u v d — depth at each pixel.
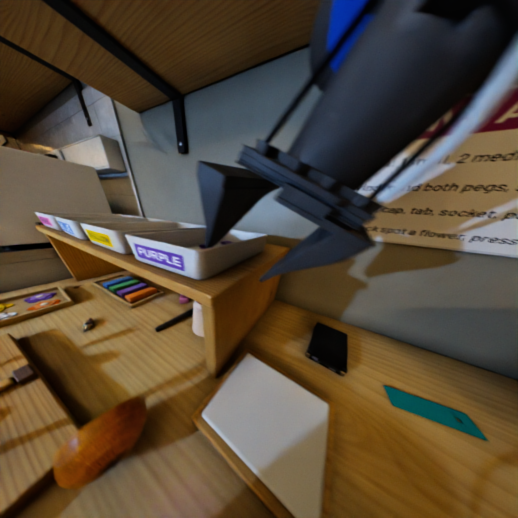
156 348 0.220
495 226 0.168
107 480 0.112
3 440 0.117
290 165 0.071
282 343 0.247
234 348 0.210
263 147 0.066
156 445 0.131
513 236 0.165
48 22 0.178
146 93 0.277
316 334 0.256
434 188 0.178
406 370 0.218
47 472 0.105
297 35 0.171
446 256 0.201
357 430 0.151
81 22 0.172
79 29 0.183
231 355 0.209
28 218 0.321
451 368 0.227
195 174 0.339
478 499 0.117
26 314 0.251
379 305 0.268
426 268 0.216
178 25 0.171
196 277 0.120
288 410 0.149
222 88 0.243
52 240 0.325
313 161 0.071
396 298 0.251
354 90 0.053
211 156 0.302
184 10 0.158
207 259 0.114
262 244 0.221
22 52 0.323
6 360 0.174
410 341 0.269
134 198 0.483
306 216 0.070
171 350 0.219
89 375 0.179
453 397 0.188
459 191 0.170
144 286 0.359
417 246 0.211
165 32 0.179
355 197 0.068
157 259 0.131
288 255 0.116
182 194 0.384
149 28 0.176
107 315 0.277
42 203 0.330
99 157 0.409
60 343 0.216
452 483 0.124
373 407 0.171
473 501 0.116
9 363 0.171
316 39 0.086
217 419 0.138
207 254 0.112
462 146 0.157
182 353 0.216
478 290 0.200
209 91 0.254
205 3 0.151
